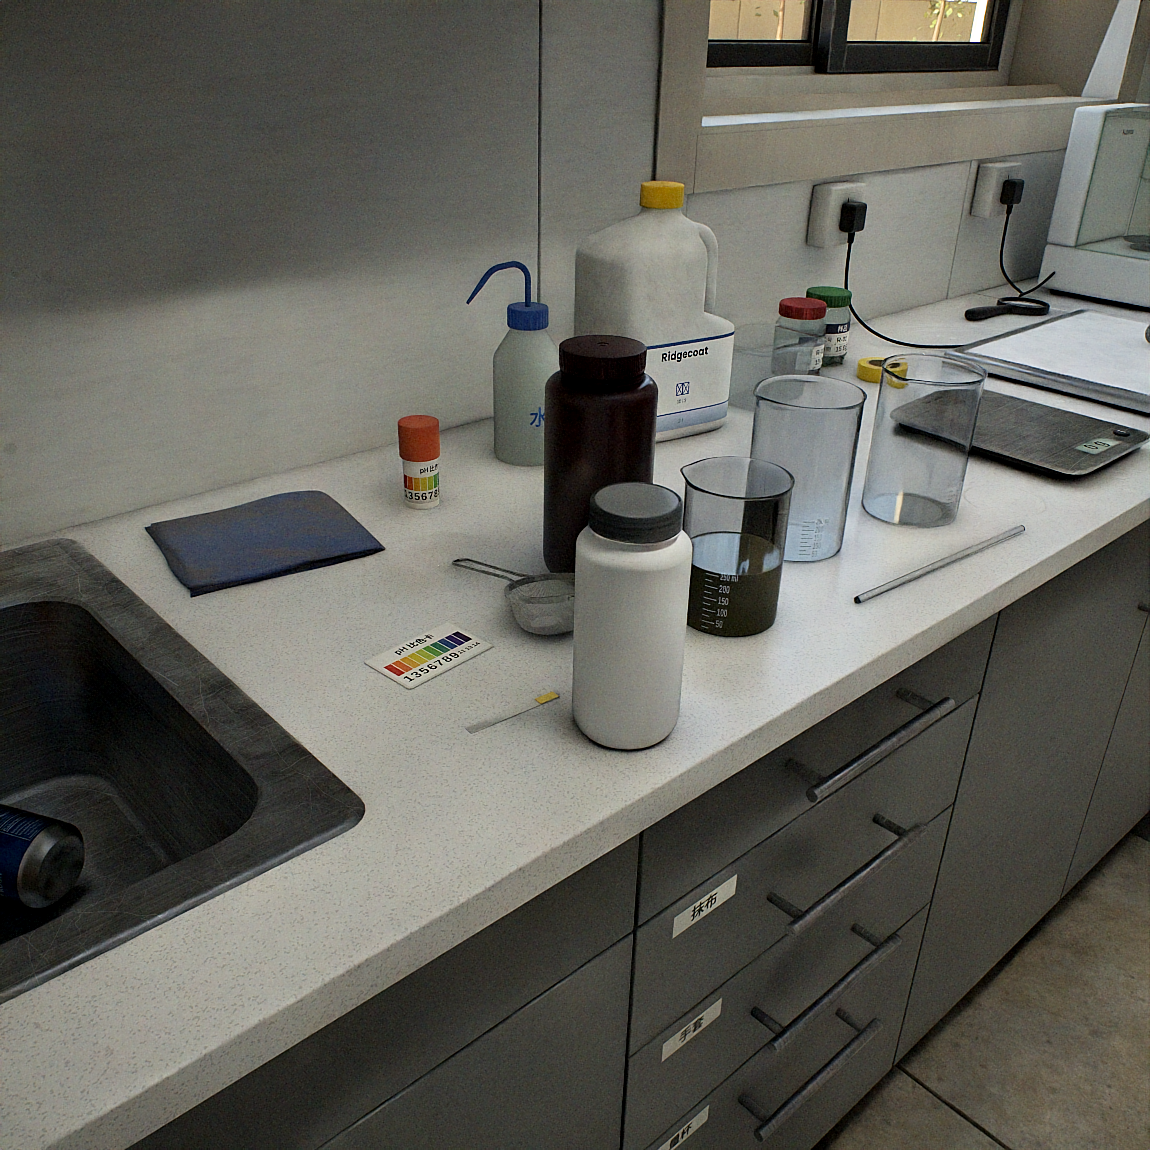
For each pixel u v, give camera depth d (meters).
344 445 1.173
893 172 1.668
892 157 1.639
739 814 0.849
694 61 1.301
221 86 0.951
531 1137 0.813
